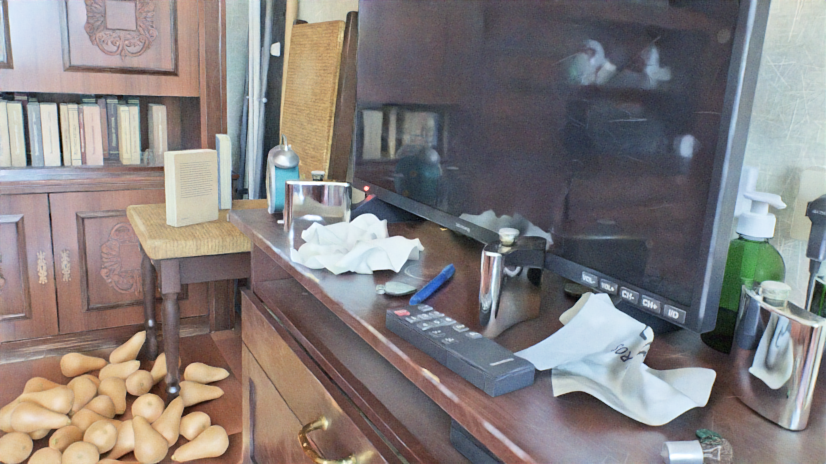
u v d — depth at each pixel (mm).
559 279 832
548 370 566
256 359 1115
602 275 638
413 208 965
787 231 702
